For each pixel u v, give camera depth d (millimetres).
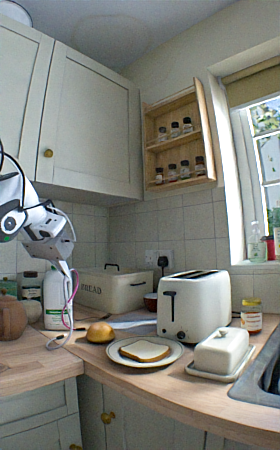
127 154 1255
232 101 1171
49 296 728
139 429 406
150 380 413
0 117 798
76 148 1027
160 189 1167
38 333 663
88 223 1354
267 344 503
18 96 863
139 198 1244
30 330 681
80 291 1090
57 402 465
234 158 1150
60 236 626
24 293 920
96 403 504
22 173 562
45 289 735
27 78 904
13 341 575
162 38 1371
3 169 771
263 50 991
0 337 555
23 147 840
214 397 329
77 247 1268
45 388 452
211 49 1145
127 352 522
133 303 986
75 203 1318
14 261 1006
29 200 569
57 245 608
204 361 426
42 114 927
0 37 831
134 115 1350
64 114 1012
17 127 843
